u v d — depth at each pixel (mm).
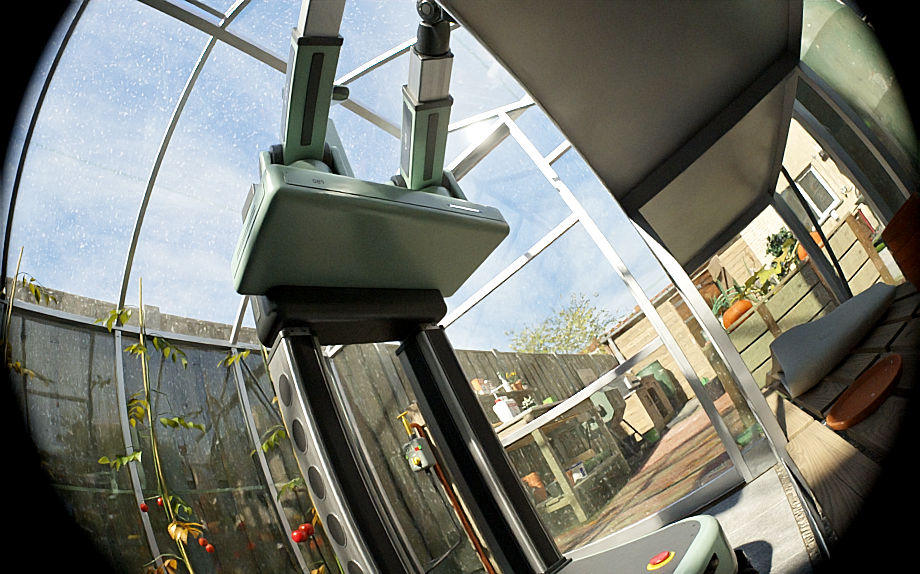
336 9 629
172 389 1611
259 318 812
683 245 1164
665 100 546
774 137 867
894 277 1588
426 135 904
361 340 974
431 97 833
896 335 397
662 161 690
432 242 916
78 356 1217
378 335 992
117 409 1286
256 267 721
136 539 952
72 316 1168
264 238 677
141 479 1162
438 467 1709
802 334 685
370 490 655
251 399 1944
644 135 598
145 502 1106
